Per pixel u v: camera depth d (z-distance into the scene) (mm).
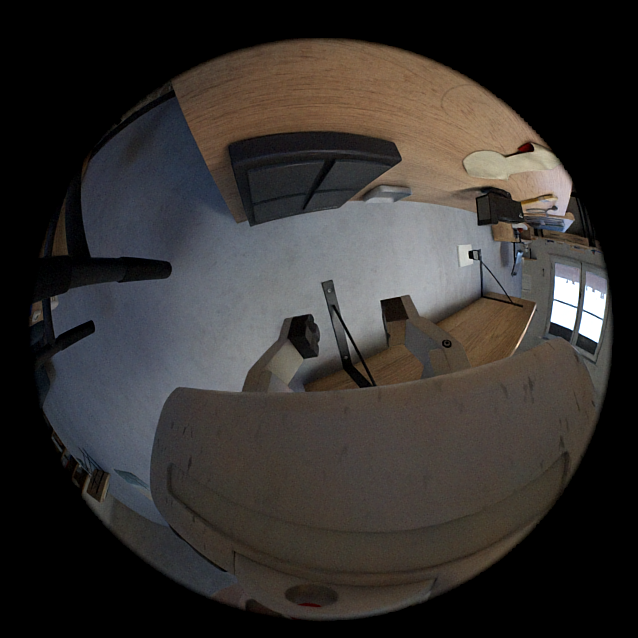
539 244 916
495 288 613
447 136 70
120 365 245
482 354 294
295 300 348
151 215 197
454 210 405
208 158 78
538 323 1327
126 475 283
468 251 456
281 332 85
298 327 83
